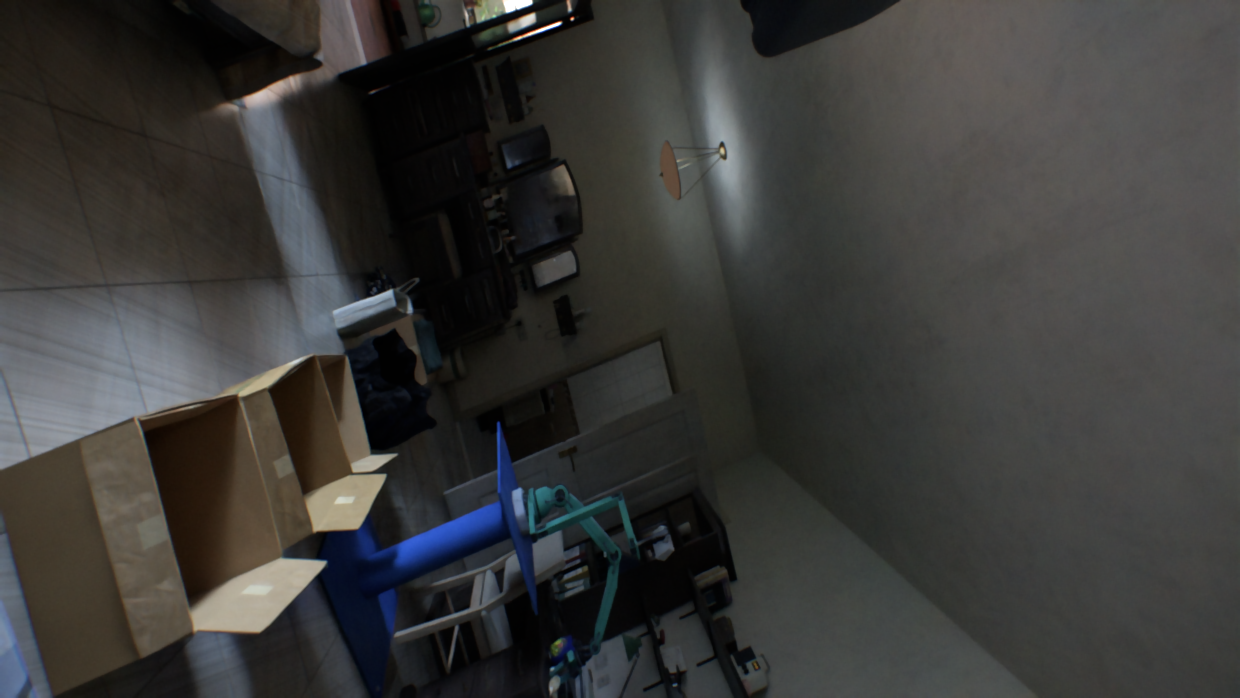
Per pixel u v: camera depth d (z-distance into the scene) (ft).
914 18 7.990
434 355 14.143
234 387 6.959
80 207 5.669
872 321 11.058
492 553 16.274
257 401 6.023
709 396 20.369
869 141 9.738
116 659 4.326
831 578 13.119
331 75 14.986
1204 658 6.098
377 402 9.850
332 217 12.538
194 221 7.470
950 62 7.542
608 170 19.518
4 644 1.036
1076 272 6.470
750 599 13.494
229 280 7.945
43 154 5.391
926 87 8.090
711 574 13.639
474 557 16.216
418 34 25.241
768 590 13.551
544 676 9.274
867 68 9.303
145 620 4.217
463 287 17.798
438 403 17.837
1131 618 6.872
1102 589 7.187
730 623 12.248
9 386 4.537
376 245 15.328
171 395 6.281
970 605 10.092
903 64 8.440
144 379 5.948
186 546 5.650
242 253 8.455
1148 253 5.645
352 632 8.869
